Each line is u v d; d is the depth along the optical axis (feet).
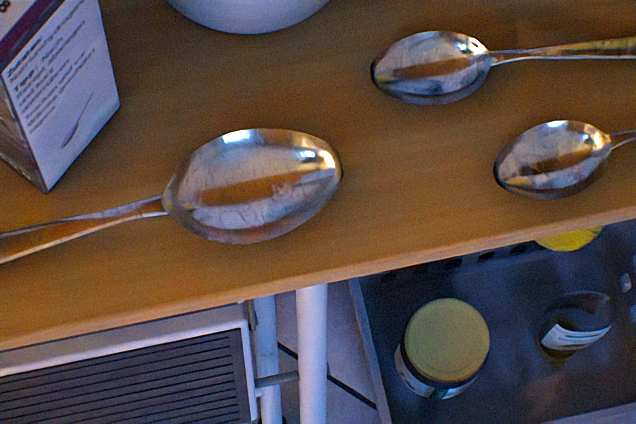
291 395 5.310
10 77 1.727
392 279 5.325
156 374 4.189
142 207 2.066
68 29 1.782
